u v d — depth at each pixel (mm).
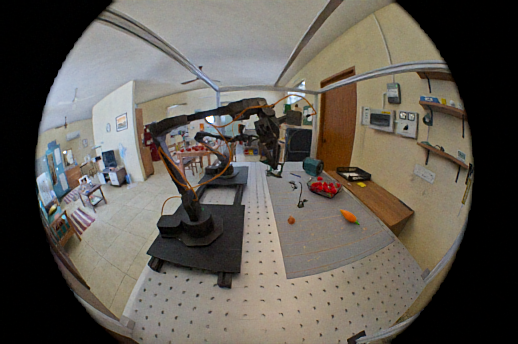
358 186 951
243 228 519
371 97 893
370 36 494
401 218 468
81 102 978
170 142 5077
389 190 791
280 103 4552
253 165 1434
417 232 379
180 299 229
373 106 901
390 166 787
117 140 2302
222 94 4363
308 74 2265
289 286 303
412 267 150
